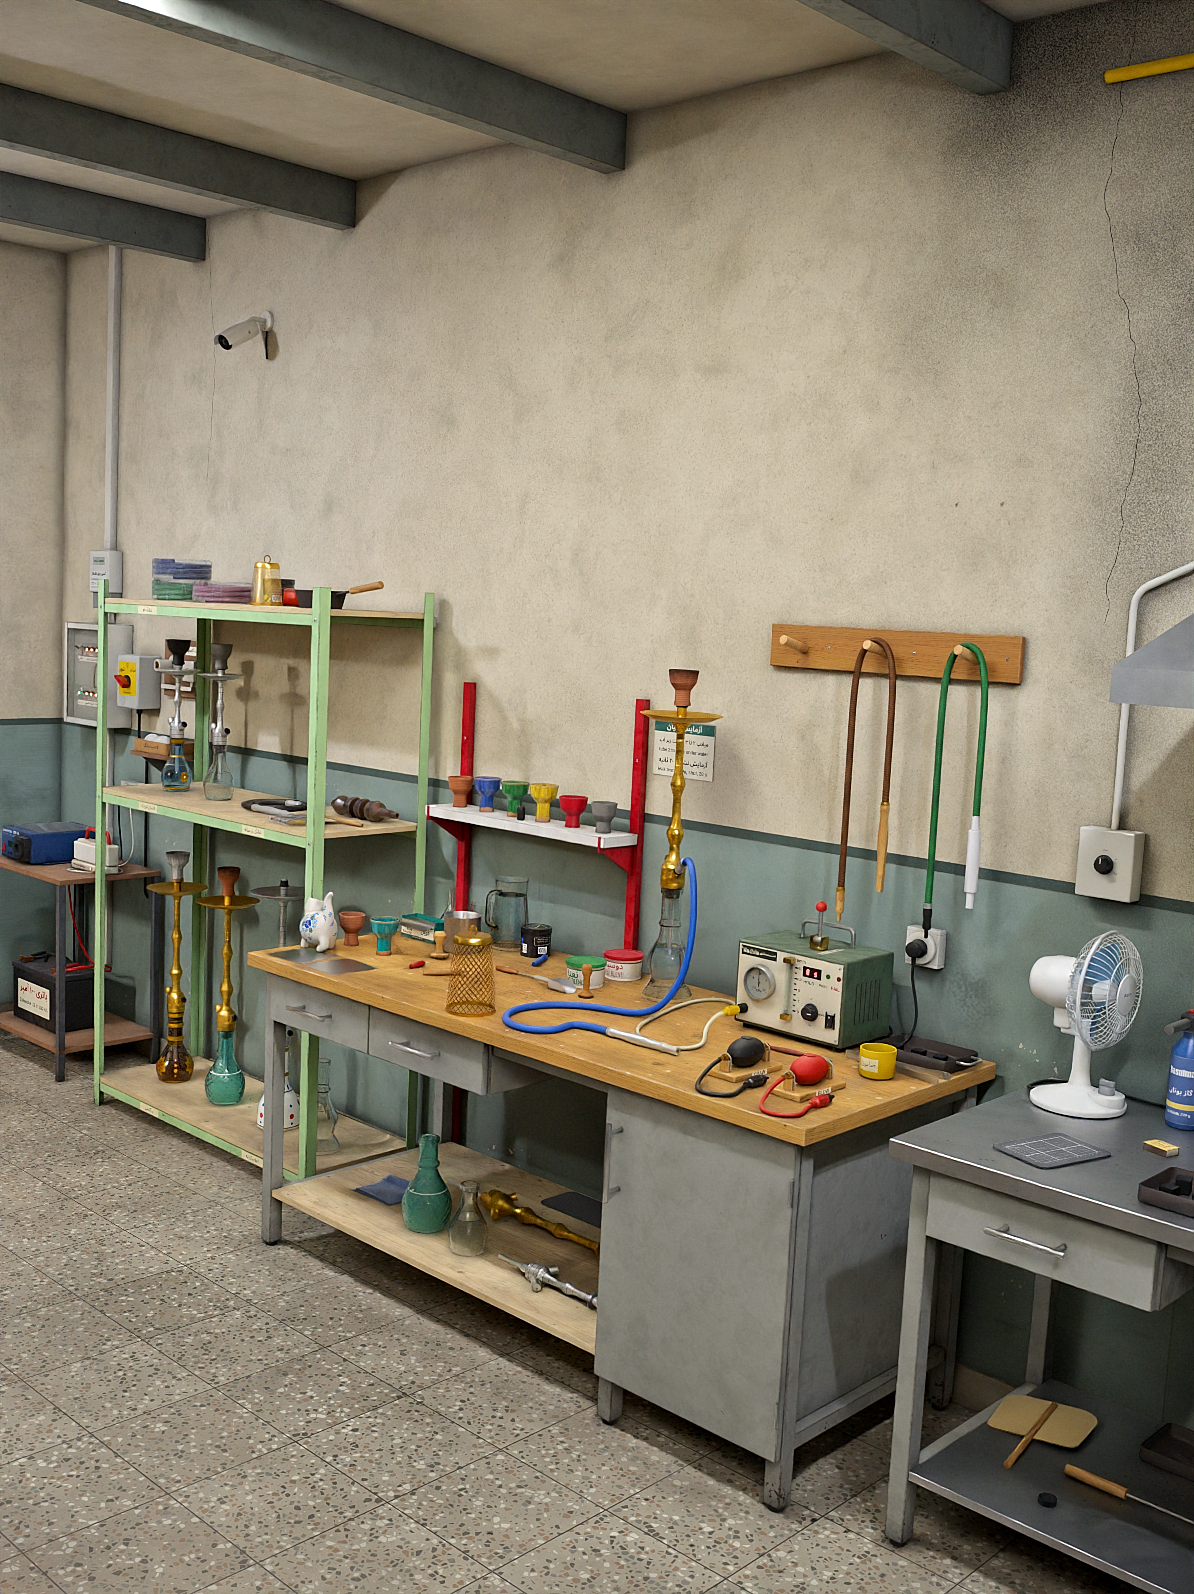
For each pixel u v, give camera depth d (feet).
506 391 14.449
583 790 14.036
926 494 11.476
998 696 11.161
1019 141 10.813
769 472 12.442
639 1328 10.739
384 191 15.495
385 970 13.209
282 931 15.876
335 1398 11.304
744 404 12.577
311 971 13.049
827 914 12.281
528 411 14.265
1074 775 10.792
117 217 16.877
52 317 19.788
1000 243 10.958
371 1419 11.036
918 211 11.392
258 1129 15.975
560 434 14.003
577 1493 10.225
